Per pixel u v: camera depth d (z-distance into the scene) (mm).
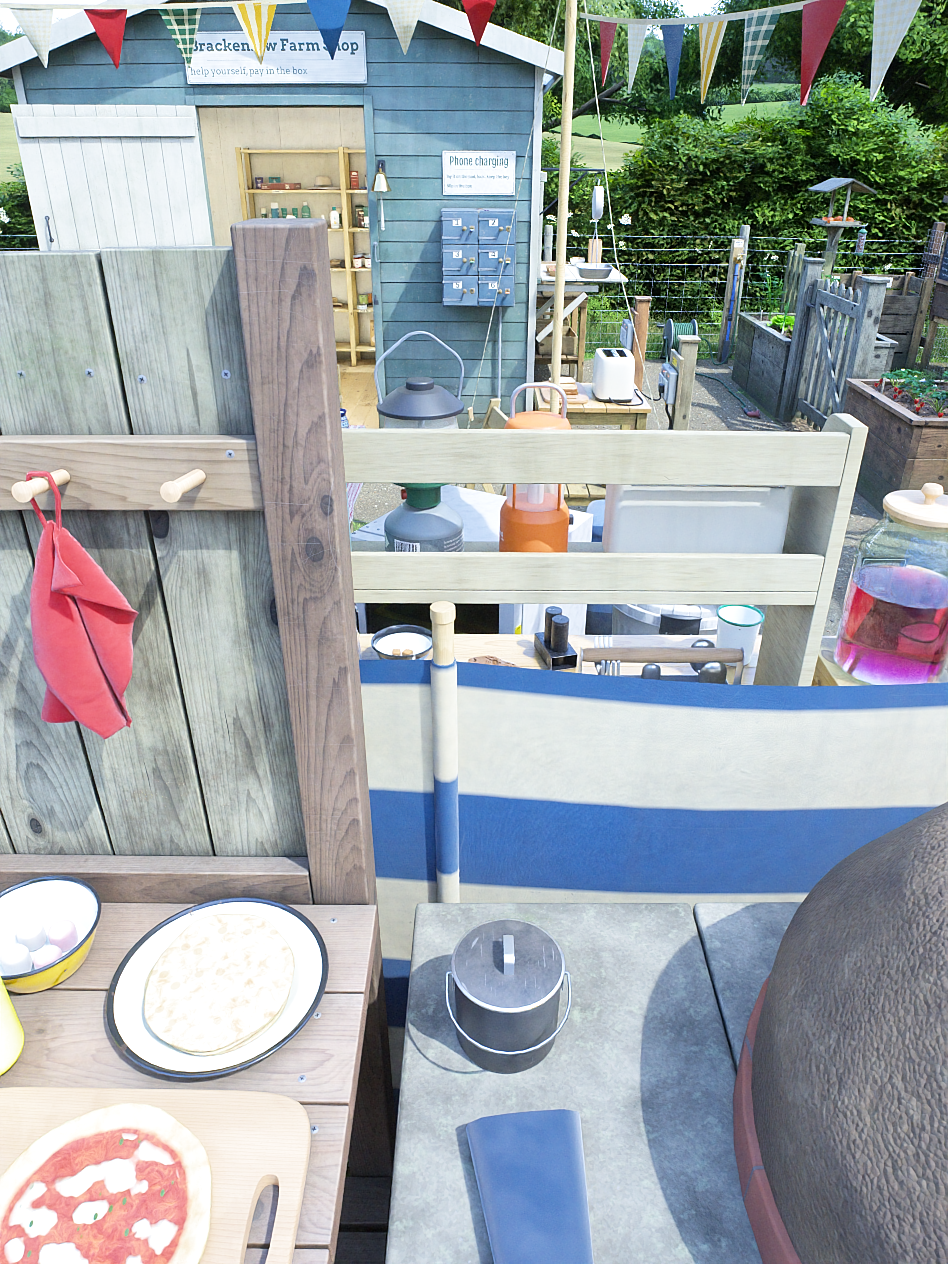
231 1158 771
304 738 942
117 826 1043
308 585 852
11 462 799
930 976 677
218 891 1054
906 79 22577
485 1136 854
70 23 4648
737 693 1109
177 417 801
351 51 4839
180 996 909
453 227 5037
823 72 21117
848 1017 728
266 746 986
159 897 1059
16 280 740
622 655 1271
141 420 802
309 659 893
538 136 5059
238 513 848
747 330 7033
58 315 754
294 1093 845
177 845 1058
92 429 805
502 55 4871
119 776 1006
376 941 1143
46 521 850
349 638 900
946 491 4470
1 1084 846
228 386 787
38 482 751
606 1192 839
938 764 1175
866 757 1163
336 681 907
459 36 4824
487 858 1278
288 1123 801
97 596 812
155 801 1024
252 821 1041
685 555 1095
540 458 1029
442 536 1128
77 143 4801
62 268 735
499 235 5060
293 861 1058
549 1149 841
